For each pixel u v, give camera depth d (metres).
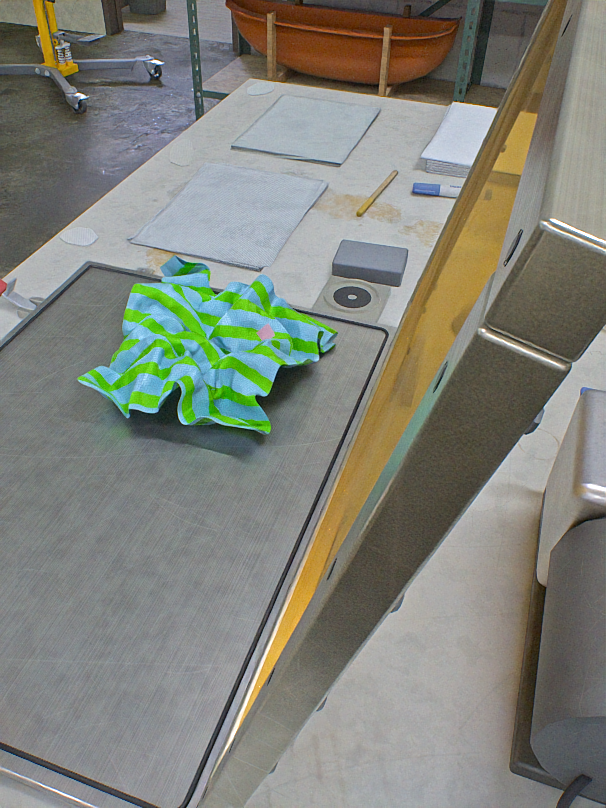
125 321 0.843
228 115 1.463
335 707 0.553
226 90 2.490
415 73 2.376
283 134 1.371
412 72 2.373
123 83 3.973
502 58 2.525
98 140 3.376
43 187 2.999
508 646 0.594
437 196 1.210
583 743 0.428
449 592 0.632
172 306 0.852
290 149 1.321
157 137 3.417
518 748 0.504
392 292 0.987
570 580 0.496
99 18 4.606
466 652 0.590
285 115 1.445
